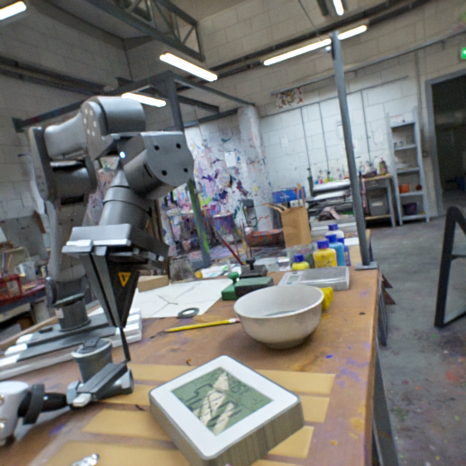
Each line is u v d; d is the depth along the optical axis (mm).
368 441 422
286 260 1797
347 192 3730
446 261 2248
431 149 5939
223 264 1990
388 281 3255
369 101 6155
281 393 453
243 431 399
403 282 3334
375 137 6221
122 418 525
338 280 873
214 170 7495
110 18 6640
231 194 7452
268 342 614
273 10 6466
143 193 429
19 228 5123
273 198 6562
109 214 436
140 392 584
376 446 1204
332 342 625
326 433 418
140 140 392
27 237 5212
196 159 7599
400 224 5970
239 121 7087
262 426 401
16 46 5506
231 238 7652
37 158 619
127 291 454
